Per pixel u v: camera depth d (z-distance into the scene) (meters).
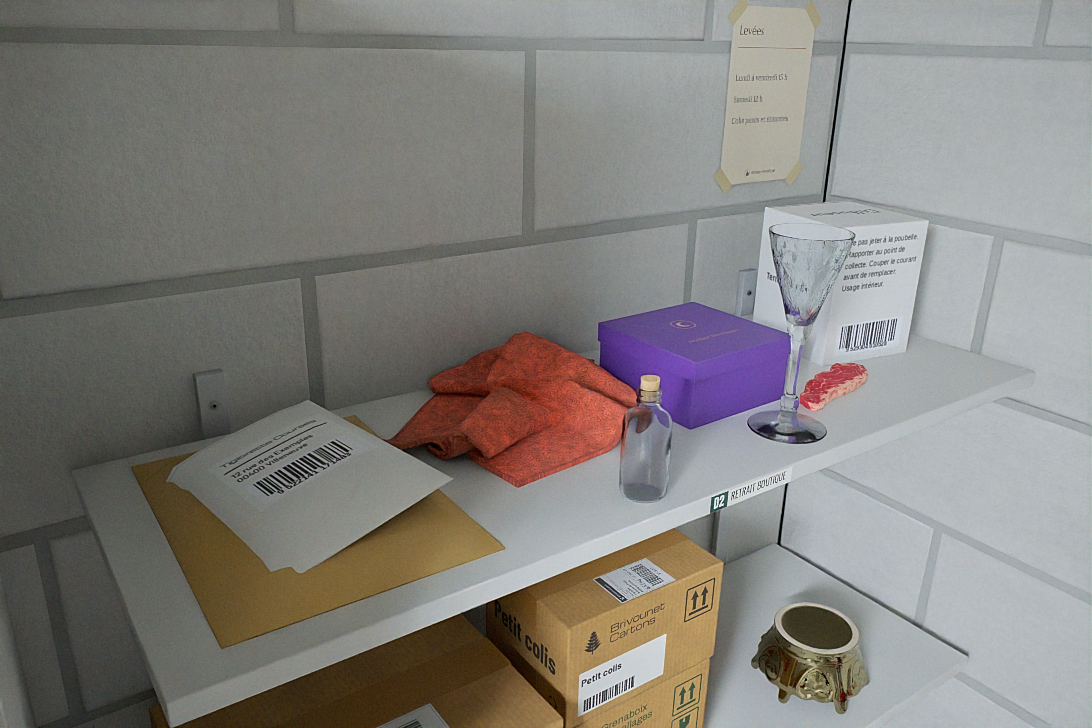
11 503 0.718
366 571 0.580
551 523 0.659
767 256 1.048
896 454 1.196
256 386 0.812
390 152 0.819
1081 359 0.974
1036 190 0.980
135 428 0.759
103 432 0.744
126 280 0.717
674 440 0.799
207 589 0.563
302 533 0.584
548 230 0.956
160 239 0.723
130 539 0.627
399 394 0.906
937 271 1.096
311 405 0.760
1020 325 1.023
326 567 0.574
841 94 1.163
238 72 0.720
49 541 0.746
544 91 0.898
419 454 0.762
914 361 1.010
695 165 1.053
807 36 1.096
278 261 0.788
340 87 0.773
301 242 0.795
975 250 1.051
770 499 1.361
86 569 0.770
